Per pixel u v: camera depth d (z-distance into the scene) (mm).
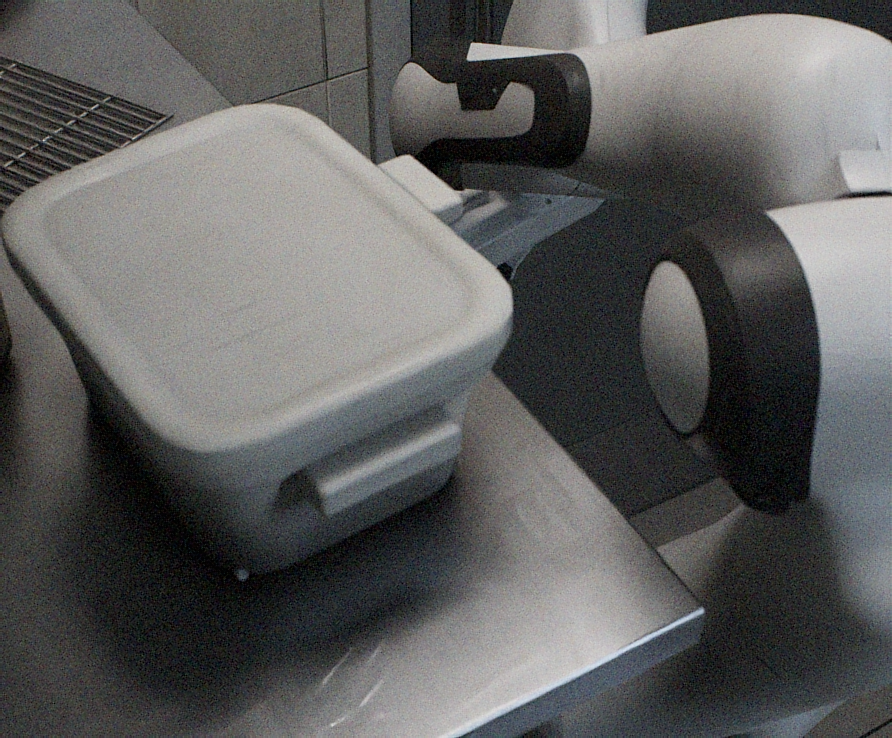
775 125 537
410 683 571
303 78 1468
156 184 594
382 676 573
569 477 629
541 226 1057
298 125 612
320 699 567
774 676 661
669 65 612
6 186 762
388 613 590
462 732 559
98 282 557
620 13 821
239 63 1410
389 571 601
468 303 544
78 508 624
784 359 495
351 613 590
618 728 792
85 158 767
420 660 577
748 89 544
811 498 557
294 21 1401
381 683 571
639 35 829
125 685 572
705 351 507
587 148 669
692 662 723
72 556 609
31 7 884
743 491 581
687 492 2568
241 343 534
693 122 584
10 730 561
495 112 721
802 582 590
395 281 553
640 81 632
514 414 651
